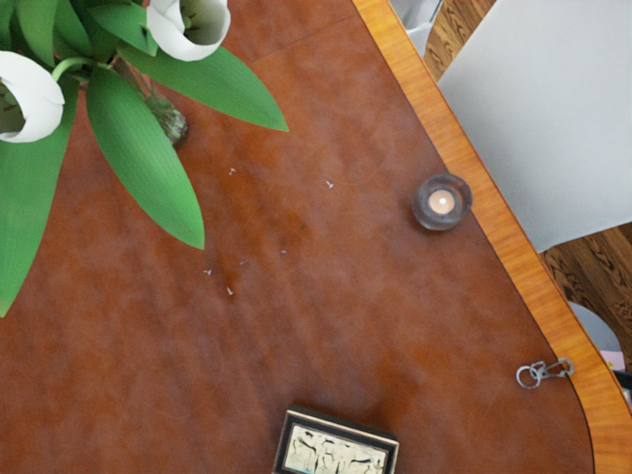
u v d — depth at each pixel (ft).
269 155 2.490
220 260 2.394
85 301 2.411
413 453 2.133
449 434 2.136
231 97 1.303
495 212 2.324
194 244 1.510
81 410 2.300
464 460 2.110
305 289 2.326
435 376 2.191
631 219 2.385
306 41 2.610
